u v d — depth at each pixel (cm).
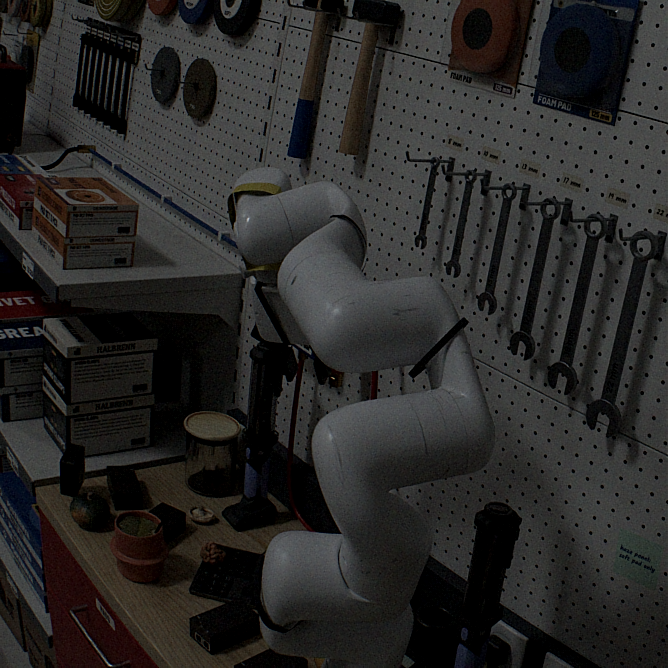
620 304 118.7
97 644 117.5
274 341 117.7
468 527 135.2
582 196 121.9
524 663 125.7
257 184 105.5
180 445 168.1
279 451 159.8
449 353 85.2
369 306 82.1
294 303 86.0
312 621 88.3
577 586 123.5
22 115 206.0
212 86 173.5
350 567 81.2
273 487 160.8
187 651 111.3
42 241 148.9
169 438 169.3
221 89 173.6
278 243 100.6
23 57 245.1
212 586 126.7
